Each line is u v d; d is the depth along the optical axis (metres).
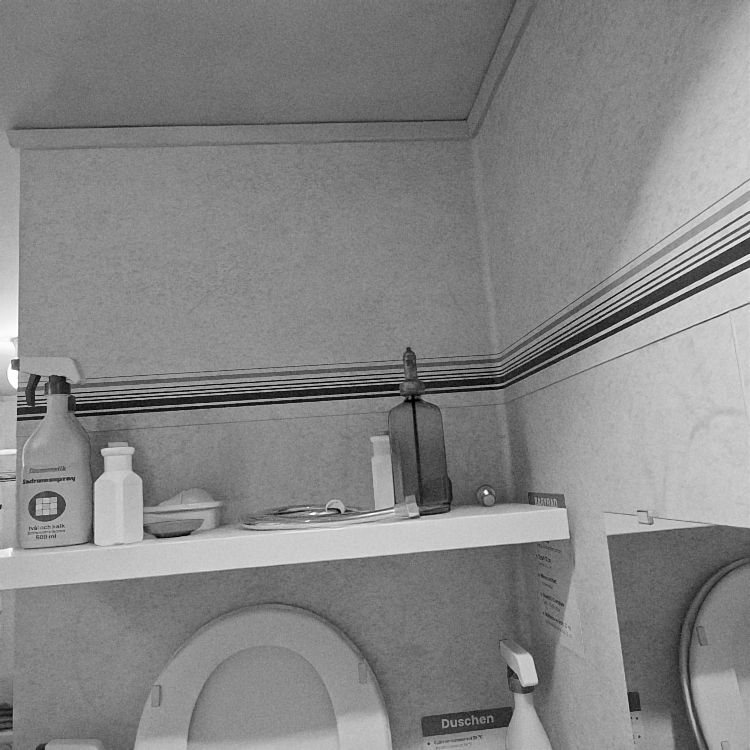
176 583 0.980
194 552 0.743
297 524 0.792
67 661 0.948
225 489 1.010
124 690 0.948
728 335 0.488
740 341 0.475
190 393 1.029
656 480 0.605
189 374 1.034
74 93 0.983
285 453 1.027
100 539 0.766
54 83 0.956
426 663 0.994
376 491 0.943
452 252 1.111
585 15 0.691
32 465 0.819
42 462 0.819
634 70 0.599
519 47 0.897
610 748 0.742
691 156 0.520
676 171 0.542
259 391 1.040
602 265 0.688
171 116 1.063
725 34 0.471
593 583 0.761
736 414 0.485
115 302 1.043
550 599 0.906
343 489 1.026
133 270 1.054
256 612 0.950
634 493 0.649
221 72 0.960
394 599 1.005
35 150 1.073
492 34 0.923
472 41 0.935
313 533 0.759
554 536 0.784
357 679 0.928
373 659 0.987
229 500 1.007
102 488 0.775
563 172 0.774
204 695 0.928
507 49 0.914
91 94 0.989
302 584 0.996
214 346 1.046
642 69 0.585
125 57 0.911
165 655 0.961
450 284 1.101
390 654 0.991
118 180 1.078
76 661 0.949
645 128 0.586
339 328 1.070
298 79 0.991
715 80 0.485
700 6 0.497
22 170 1.065
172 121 1.078
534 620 0.985
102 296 1.043
